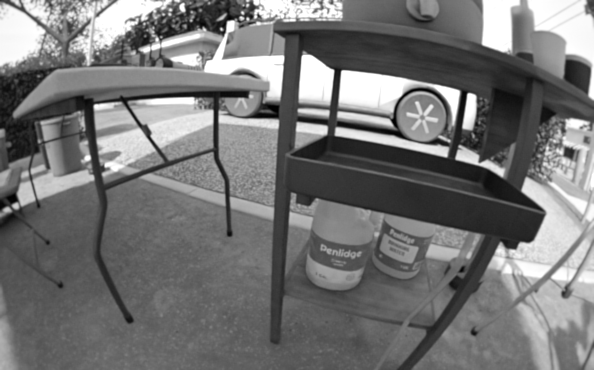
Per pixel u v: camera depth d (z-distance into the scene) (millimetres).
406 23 281
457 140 580
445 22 257
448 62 305
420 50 288
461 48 223
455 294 366
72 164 1636
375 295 519
